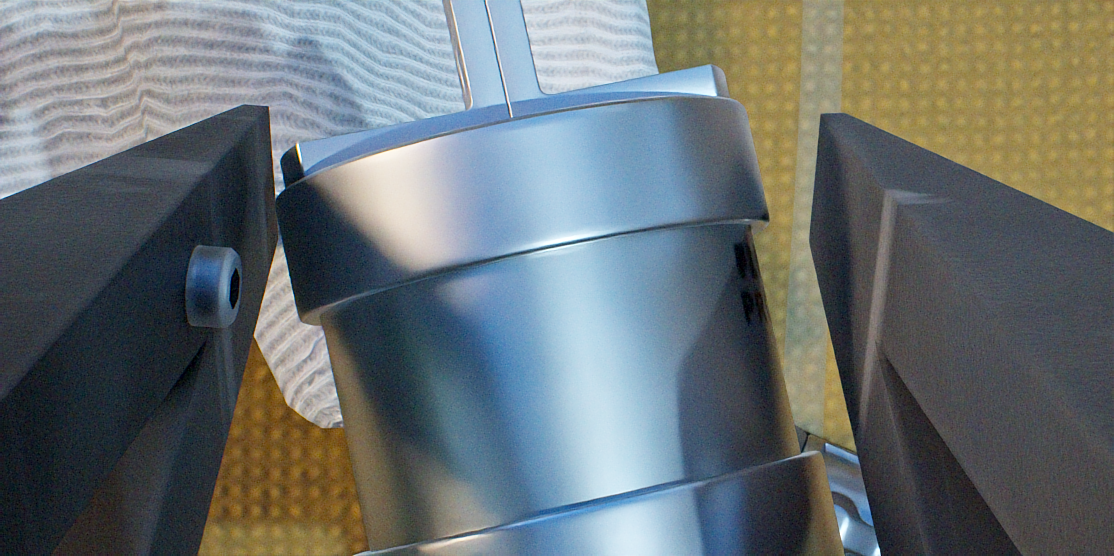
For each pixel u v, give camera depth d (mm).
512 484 127
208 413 129
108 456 109
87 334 103
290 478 326
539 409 127
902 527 128
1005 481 107
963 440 114
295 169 134
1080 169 337
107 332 107
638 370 129
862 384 136
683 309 131
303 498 325
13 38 325
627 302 129
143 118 304
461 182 127
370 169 128
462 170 127
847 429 332
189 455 125
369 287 129
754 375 134
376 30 313
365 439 133
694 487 128
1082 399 98
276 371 315
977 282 112
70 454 102
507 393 127
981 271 114
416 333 129
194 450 126
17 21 326
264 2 302
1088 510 95
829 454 317
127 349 111
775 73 335
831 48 336
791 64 336
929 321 120
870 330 133
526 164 127
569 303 128
